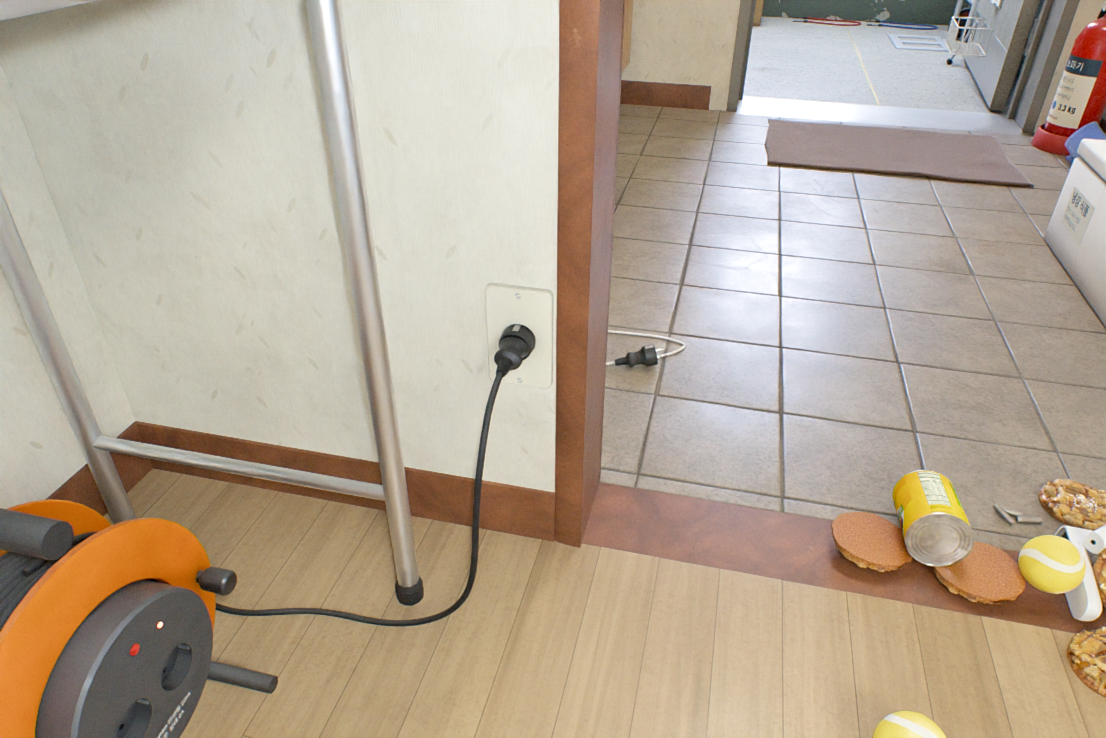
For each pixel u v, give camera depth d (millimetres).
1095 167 1574
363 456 990
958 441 1163
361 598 907
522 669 830
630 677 823
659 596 914
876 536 968
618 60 754
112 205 863
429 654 844
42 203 867
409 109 720
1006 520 1018
